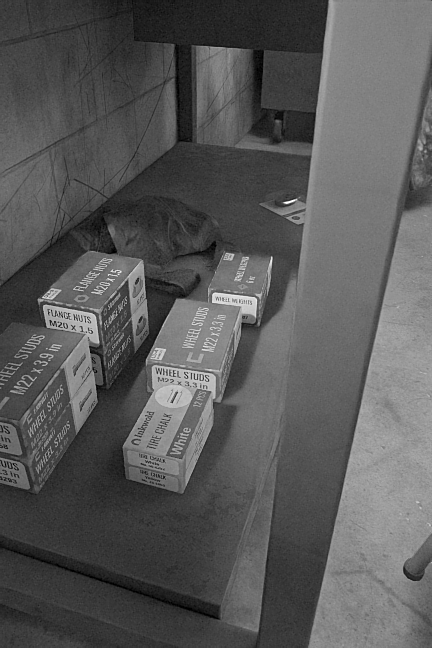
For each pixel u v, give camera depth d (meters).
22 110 1.049
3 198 1.045
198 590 0.587
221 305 0.917
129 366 0.882
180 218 1.186
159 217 1.124
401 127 0.238
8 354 0.709
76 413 0.749
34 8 1.027
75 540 0.632
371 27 0.222
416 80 0.227
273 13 1.083
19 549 0.642
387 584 0.829
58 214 1.231
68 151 1.222
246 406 0.812
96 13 1.225
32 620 0.780
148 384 0.824
